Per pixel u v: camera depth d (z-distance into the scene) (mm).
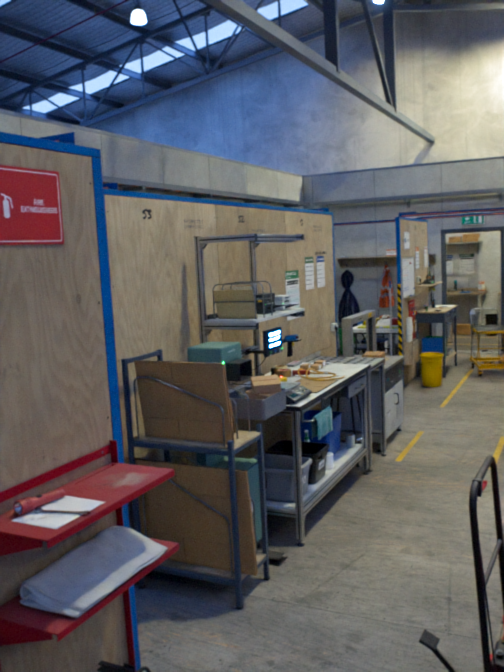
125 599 2394
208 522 3515
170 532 3645
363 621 3261
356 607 3395
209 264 4510
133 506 3646
